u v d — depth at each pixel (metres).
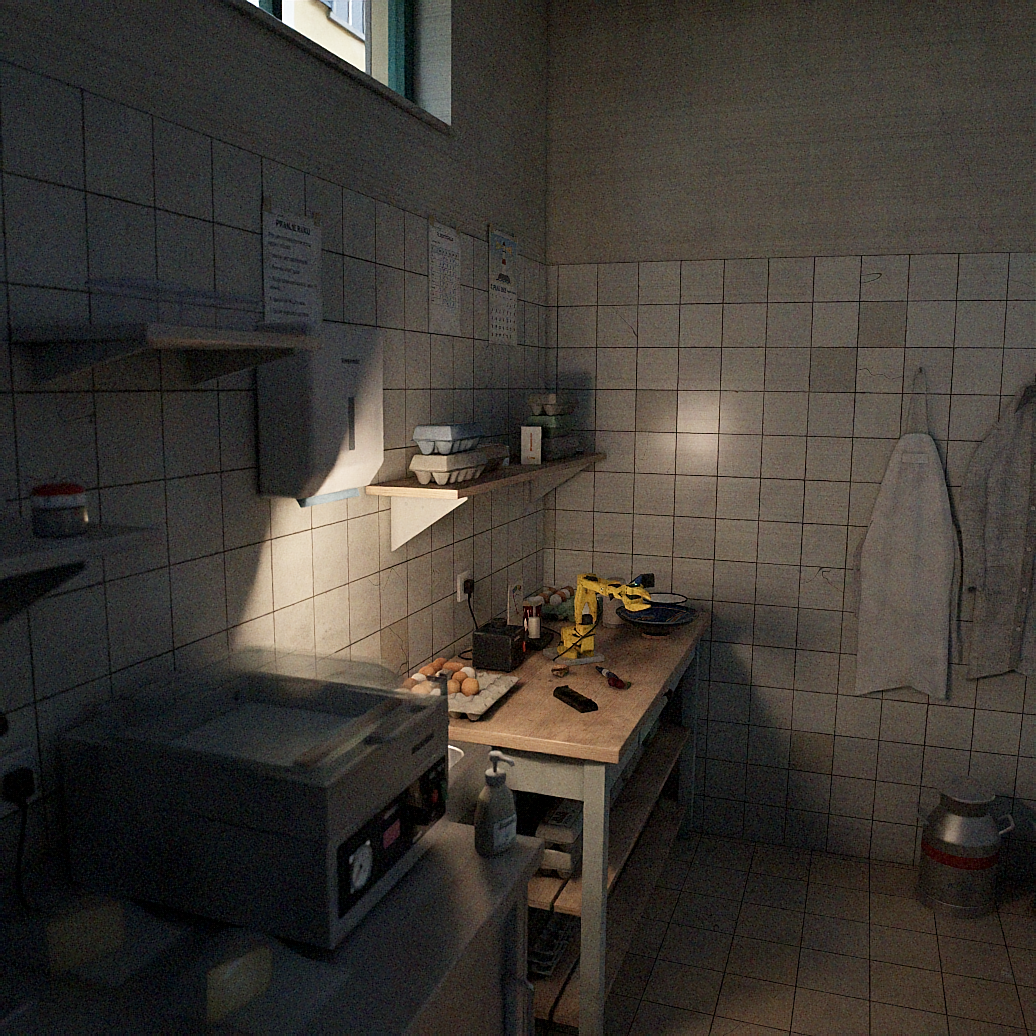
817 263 3.054
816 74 2.979
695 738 3.372
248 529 1.792
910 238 2.951
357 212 2.104
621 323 3.306
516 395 3.151
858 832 3.256
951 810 2.895
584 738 2.121
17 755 1.288
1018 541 2.923
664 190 3.197
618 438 3.366
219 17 1.621
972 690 3.063
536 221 3.259
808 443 3.142
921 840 3.001
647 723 2.539
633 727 2.192
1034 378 2.877
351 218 2.081
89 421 1.398
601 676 2.578
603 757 2.069
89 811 1.333
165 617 1.583
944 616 3.026
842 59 2.946
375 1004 1.129
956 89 2.845
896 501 3.037
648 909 2.942
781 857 3.272
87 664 1.420
